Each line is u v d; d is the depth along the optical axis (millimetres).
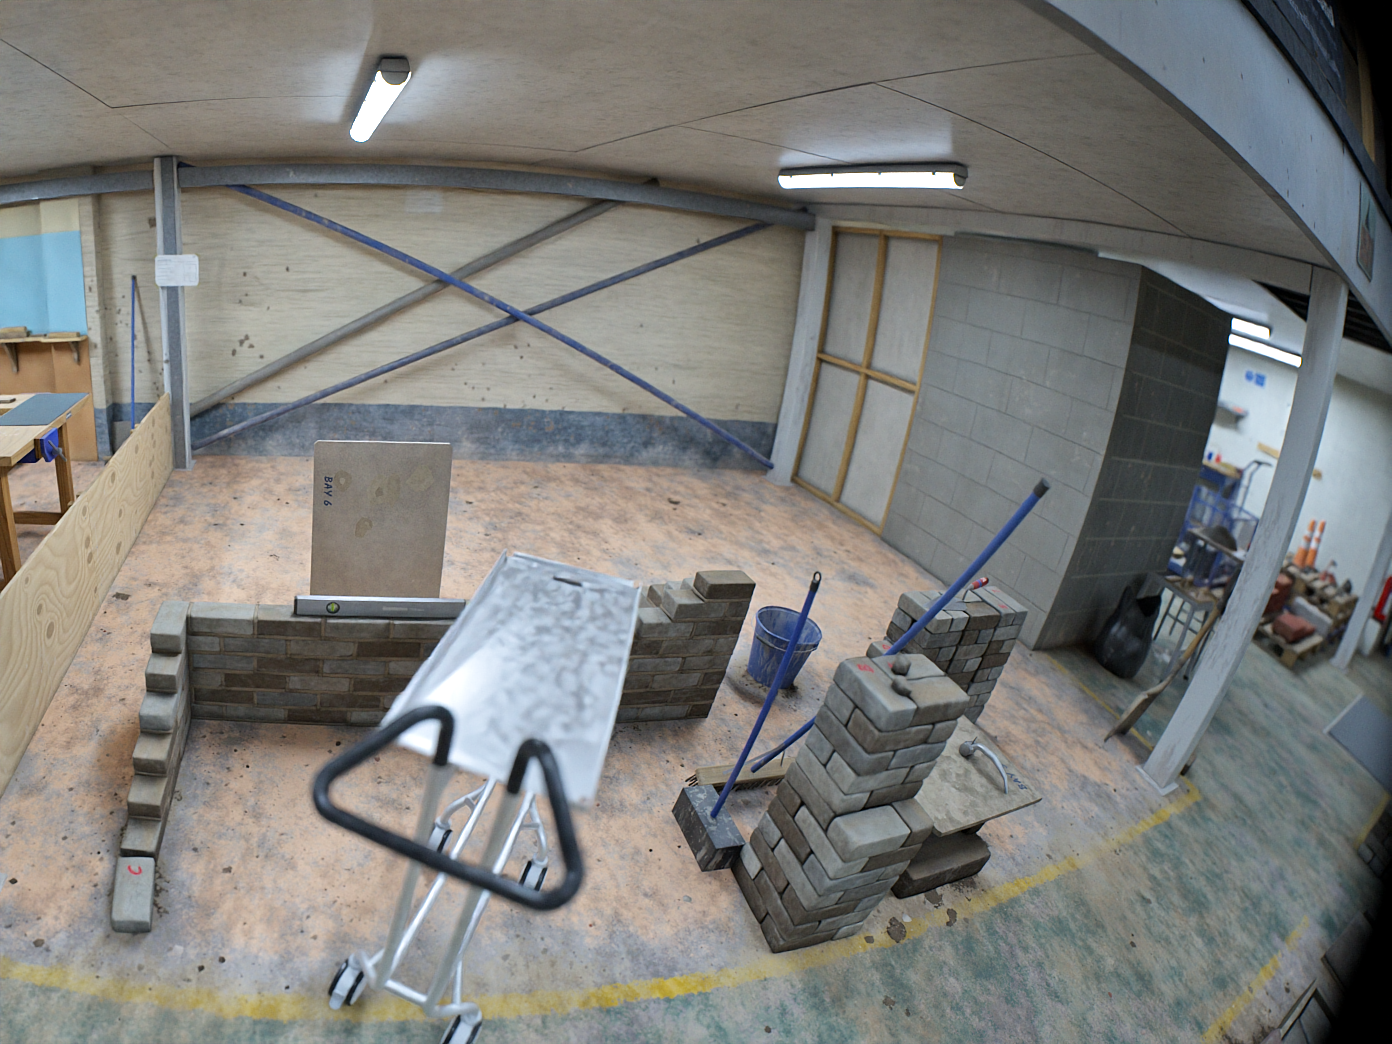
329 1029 1255
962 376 2438
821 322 3795
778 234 3805
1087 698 1452
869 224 3567
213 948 1489
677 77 1536
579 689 1034
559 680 1063
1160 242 895
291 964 1432
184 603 2271
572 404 4618
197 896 1646
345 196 4325
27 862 1755
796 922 1110
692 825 1572
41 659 2369
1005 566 2122
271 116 2821
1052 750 1325
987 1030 667
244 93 2349
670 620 1955
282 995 1351
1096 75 441
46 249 4588
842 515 3609
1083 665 1638
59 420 3158
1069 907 786
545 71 1745
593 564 3268
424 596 2915
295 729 2284
